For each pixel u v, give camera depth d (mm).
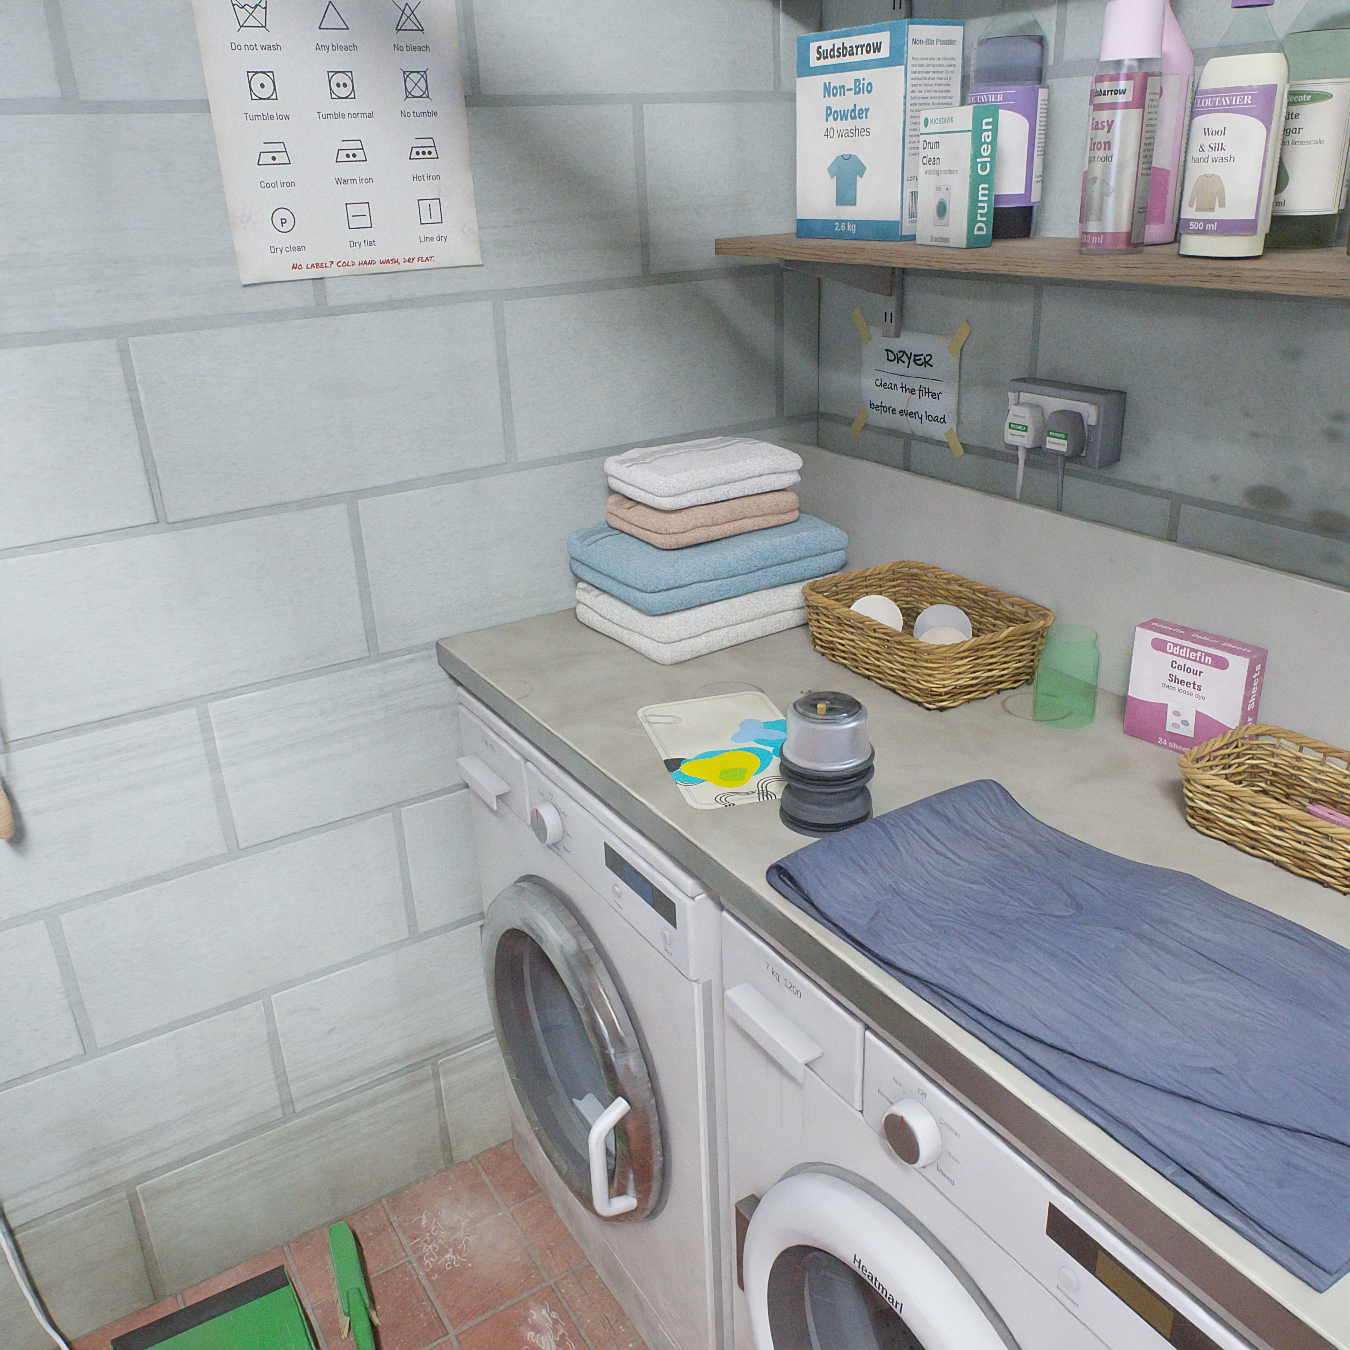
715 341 1746
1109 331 1396
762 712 1391
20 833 1450
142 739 1492
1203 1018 855
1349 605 1142
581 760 1320
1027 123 1321
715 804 1197
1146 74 1088
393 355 1505
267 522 1488
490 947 1662
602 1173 1371
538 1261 1806
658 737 1342
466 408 1577
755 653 1563
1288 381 1228
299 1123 1793
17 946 1491
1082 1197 828
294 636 1552
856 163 1463
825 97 1477
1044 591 1464
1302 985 886
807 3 1651
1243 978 892
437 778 1730
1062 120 1383
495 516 1649
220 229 1358
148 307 1344
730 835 1146
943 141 1297
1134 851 1092
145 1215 1705
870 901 1004
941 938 952
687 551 1546
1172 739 1263
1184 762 1100
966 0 1456
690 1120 1328
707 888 1200
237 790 1576
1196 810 1102
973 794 1132
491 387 1587
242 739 1558
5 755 1414
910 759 1274
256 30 1311
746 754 1295
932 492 1589
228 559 1477
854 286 1629
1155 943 936
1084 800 1180
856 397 1803
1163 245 1233
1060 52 1364
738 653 1566
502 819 1626
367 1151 1876
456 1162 1978
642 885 1274
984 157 1262
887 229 1450
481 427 1597
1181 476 1361
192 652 1489
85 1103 1603
